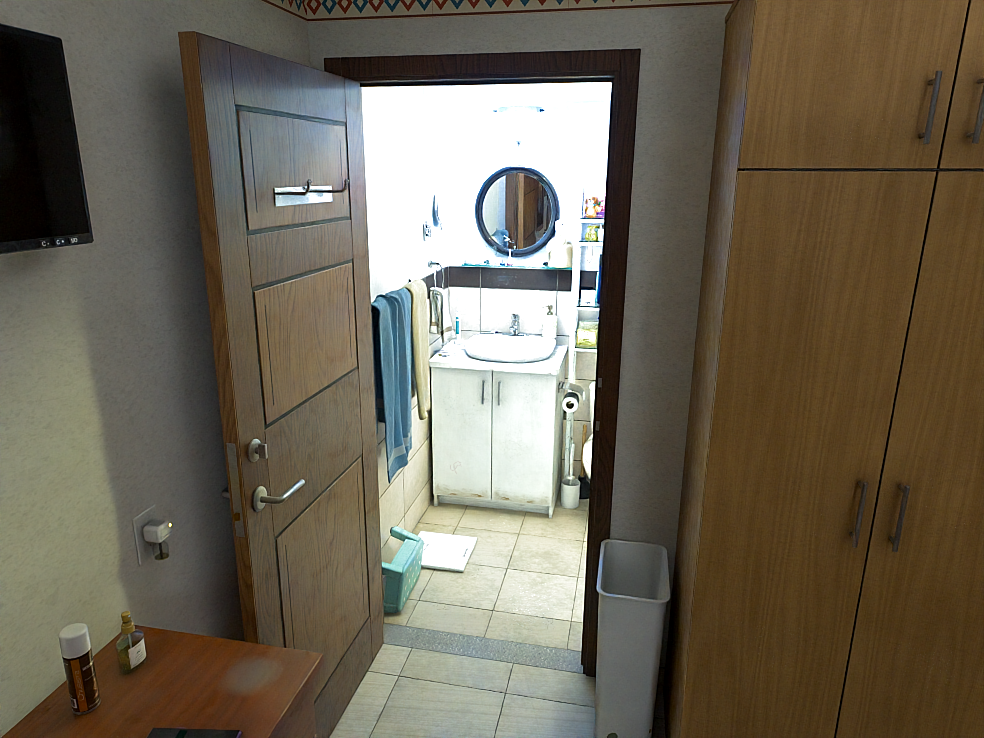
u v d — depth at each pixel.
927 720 1.689
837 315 1.478
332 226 2.015
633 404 2.238
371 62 2.104
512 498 3.691
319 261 1.950
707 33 1.905
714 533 1.672
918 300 1.437
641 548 2.335
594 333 3.688
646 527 2.347
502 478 3.671
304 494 1.960
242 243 1.575
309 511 1.999
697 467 1.833
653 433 2.251
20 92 1.061
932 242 1.403
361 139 2.171
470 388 3.567
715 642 1.752
